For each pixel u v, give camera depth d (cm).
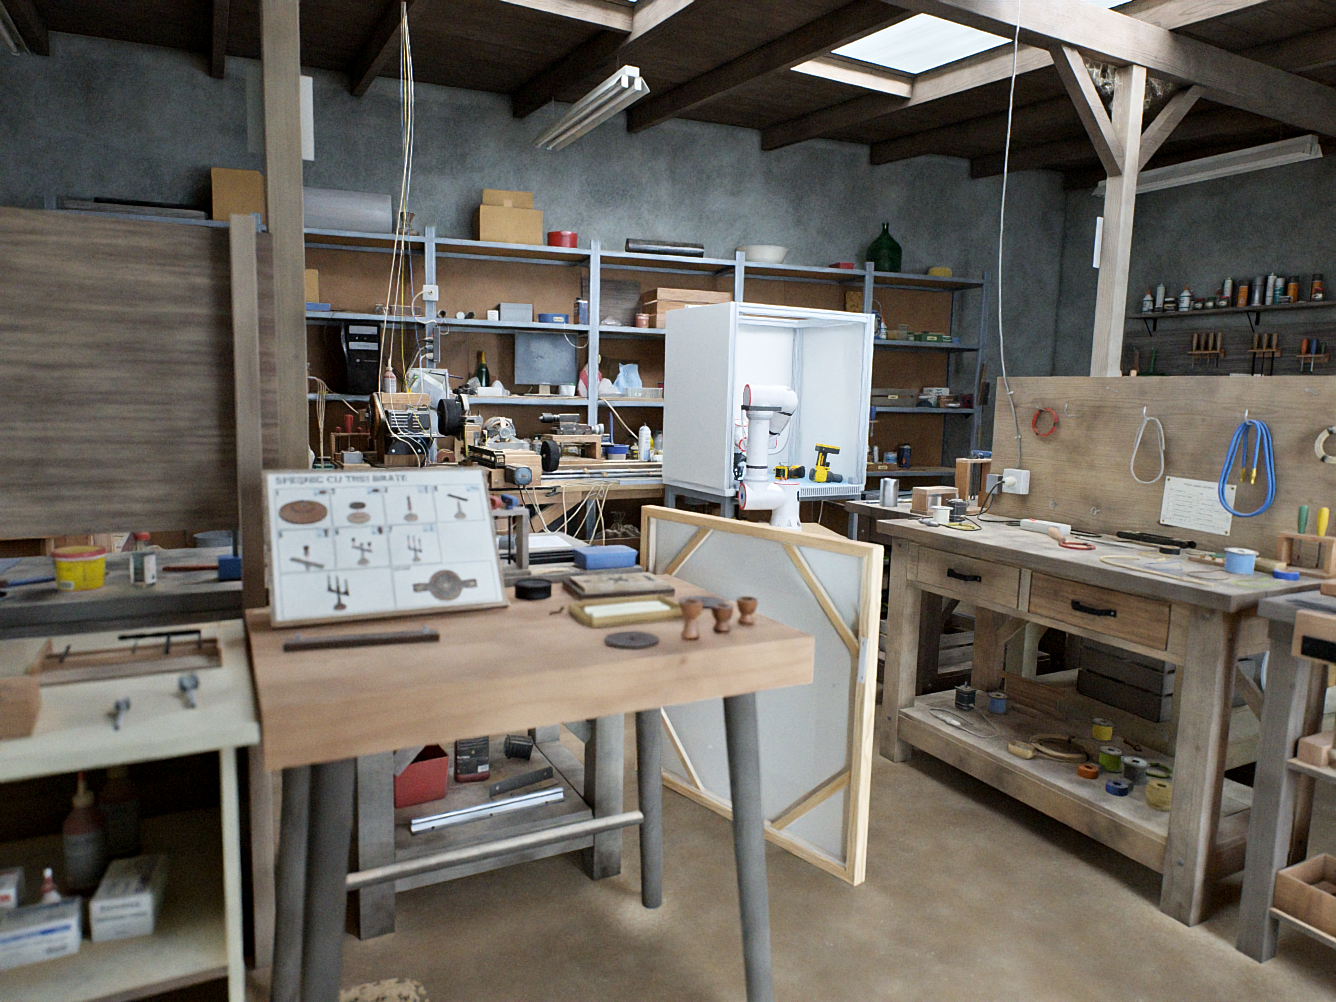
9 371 164.0
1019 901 226.0
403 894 221.9
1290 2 350.8
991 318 681.6
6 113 475.5
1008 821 268.8
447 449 560.2
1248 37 389.8
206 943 131.0
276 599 159.1
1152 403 273.3
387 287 542.5
